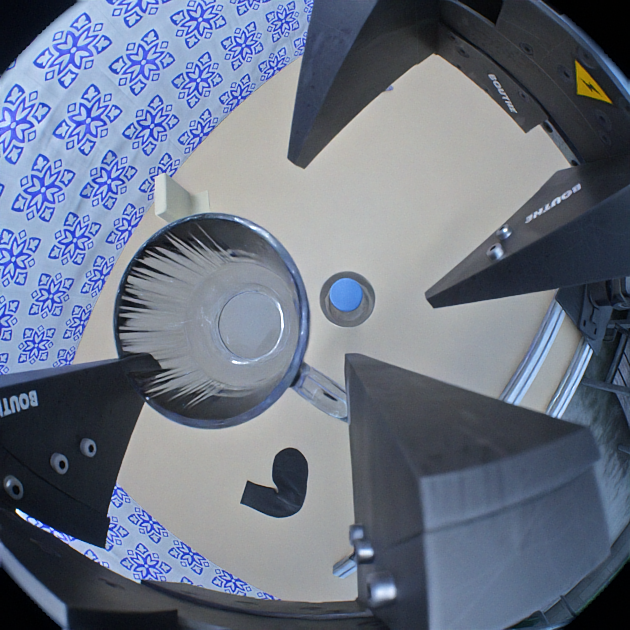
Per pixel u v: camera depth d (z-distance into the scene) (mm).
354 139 455
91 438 67
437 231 438
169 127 386
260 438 461
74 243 364
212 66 338
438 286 103
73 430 59
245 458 463
